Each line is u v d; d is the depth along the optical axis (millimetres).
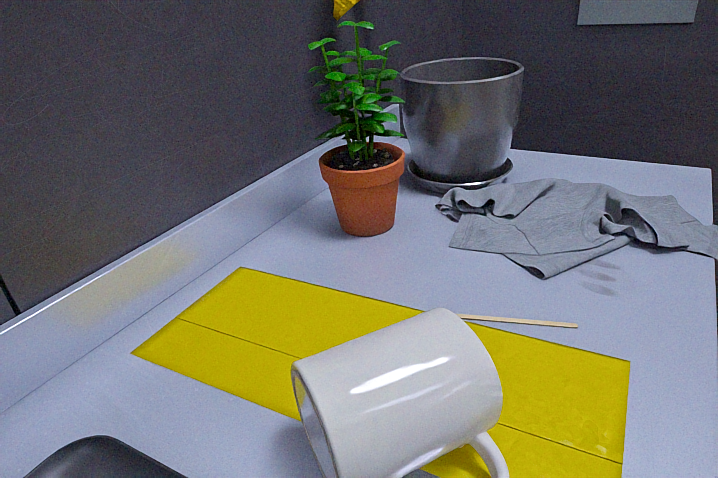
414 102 700
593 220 615
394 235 657
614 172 774
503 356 444
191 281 598
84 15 448
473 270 569
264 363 463
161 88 530
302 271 598
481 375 320
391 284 559
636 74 1086
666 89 1070
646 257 563
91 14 453
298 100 733
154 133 533
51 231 459
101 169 490
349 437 290
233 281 591
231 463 372
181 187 578
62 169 457
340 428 289
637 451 352
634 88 1100
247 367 460
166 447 389
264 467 366
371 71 583
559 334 464
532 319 486
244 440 389
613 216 629
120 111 495
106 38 469
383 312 515
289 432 392
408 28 986
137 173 525
